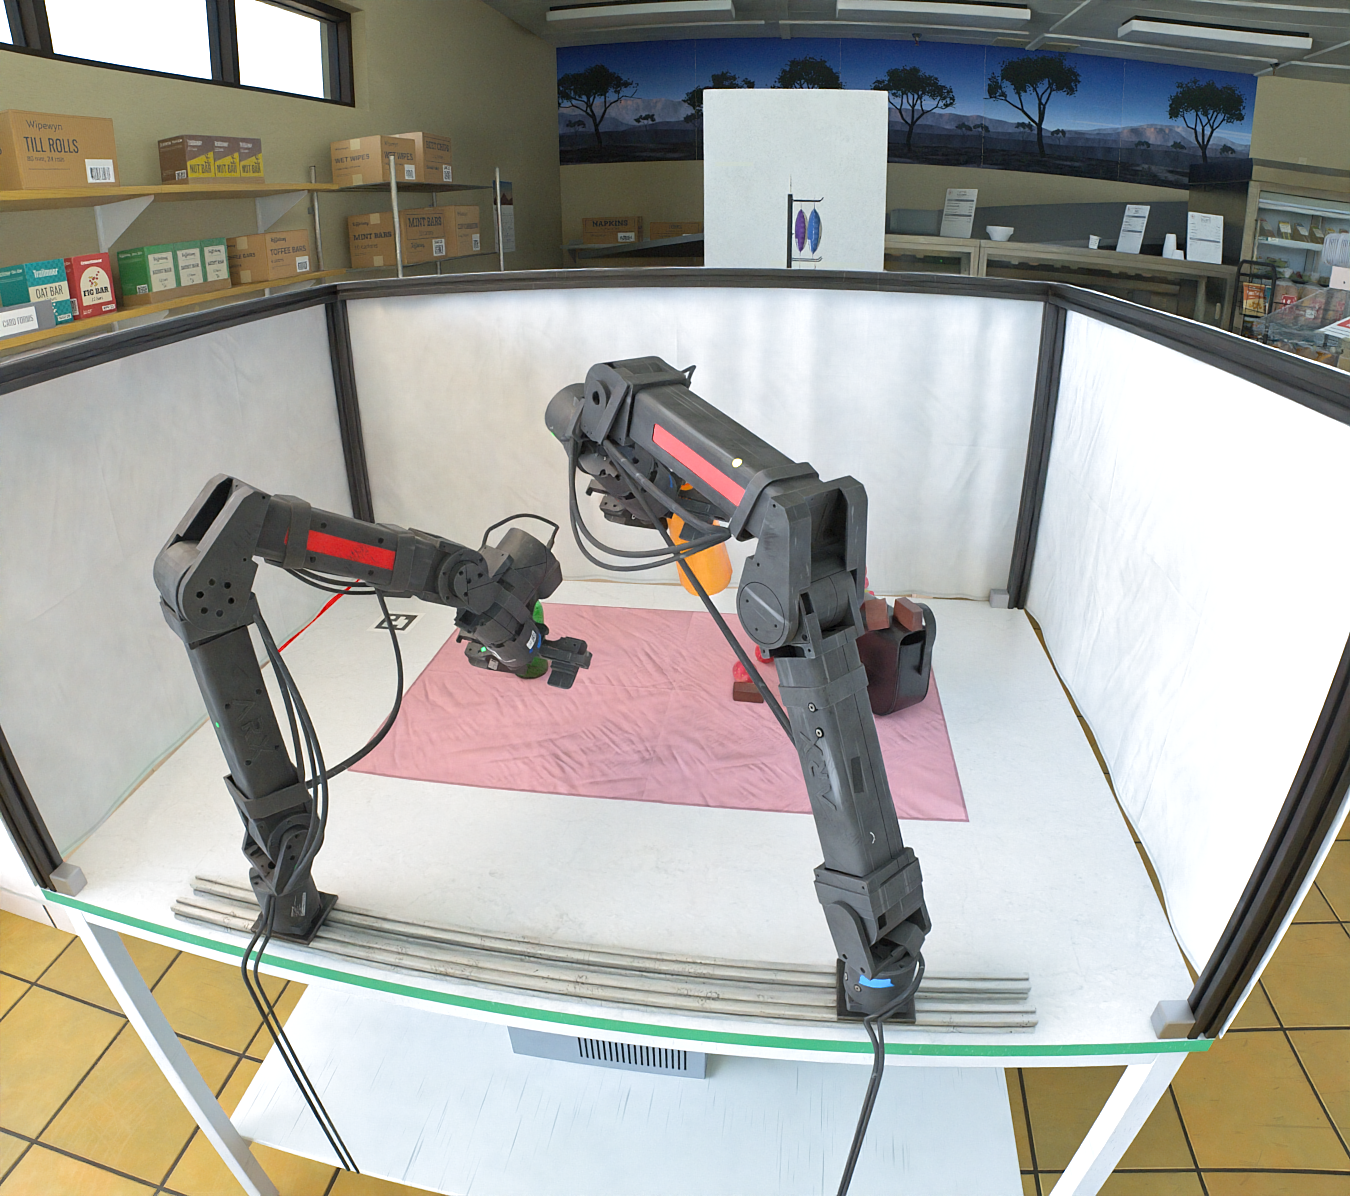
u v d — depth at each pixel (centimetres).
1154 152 565.3
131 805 94.2
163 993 155.1
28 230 180.8
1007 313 125.3
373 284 134.9
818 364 133.7
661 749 107.5
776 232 354.0
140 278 208.6
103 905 78.0
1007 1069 140.9
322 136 315.6
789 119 331.8
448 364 143.2
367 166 308.6
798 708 63.1
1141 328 84.7
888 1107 114.9
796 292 129.5
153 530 101.0
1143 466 93.5
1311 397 52.1
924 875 85.0
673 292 132.6
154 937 79.6
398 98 374.7
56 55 184.9
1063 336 123.5
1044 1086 136.3
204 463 110.4
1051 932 76.0
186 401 105.1
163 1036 93.1
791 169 341.1
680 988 70.3
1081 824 90.5
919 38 557.0
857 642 113.0
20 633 78.2
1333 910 166.0
